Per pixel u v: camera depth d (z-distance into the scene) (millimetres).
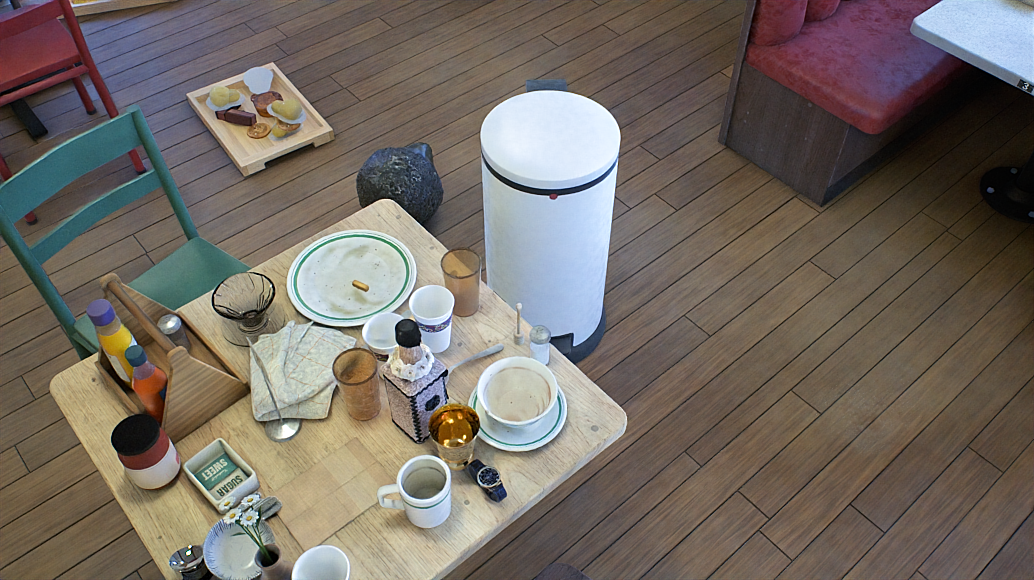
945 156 3208
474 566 2177
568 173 2089
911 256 2881
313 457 1519
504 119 2208
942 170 3158
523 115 2217
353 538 1424
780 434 2435
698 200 3039
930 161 3189
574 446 1540
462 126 3281
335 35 3655
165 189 2152
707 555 2204
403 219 1898
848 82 2734
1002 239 2937
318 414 1547
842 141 2812
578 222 2205
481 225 2946
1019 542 2238
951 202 3050
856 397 2518
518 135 2166
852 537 2241
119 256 2832
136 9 3758
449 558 1404
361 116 3311
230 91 3263
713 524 2259
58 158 1922
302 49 3585
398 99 3381
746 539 2233
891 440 2427
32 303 2701
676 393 2519
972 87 3379
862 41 2868
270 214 2966
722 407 2490
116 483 1482
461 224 2948
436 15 3760
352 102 3365
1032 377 2576
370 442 1540
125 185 2072
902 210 3021
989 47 2349
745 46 2914
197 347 1658
